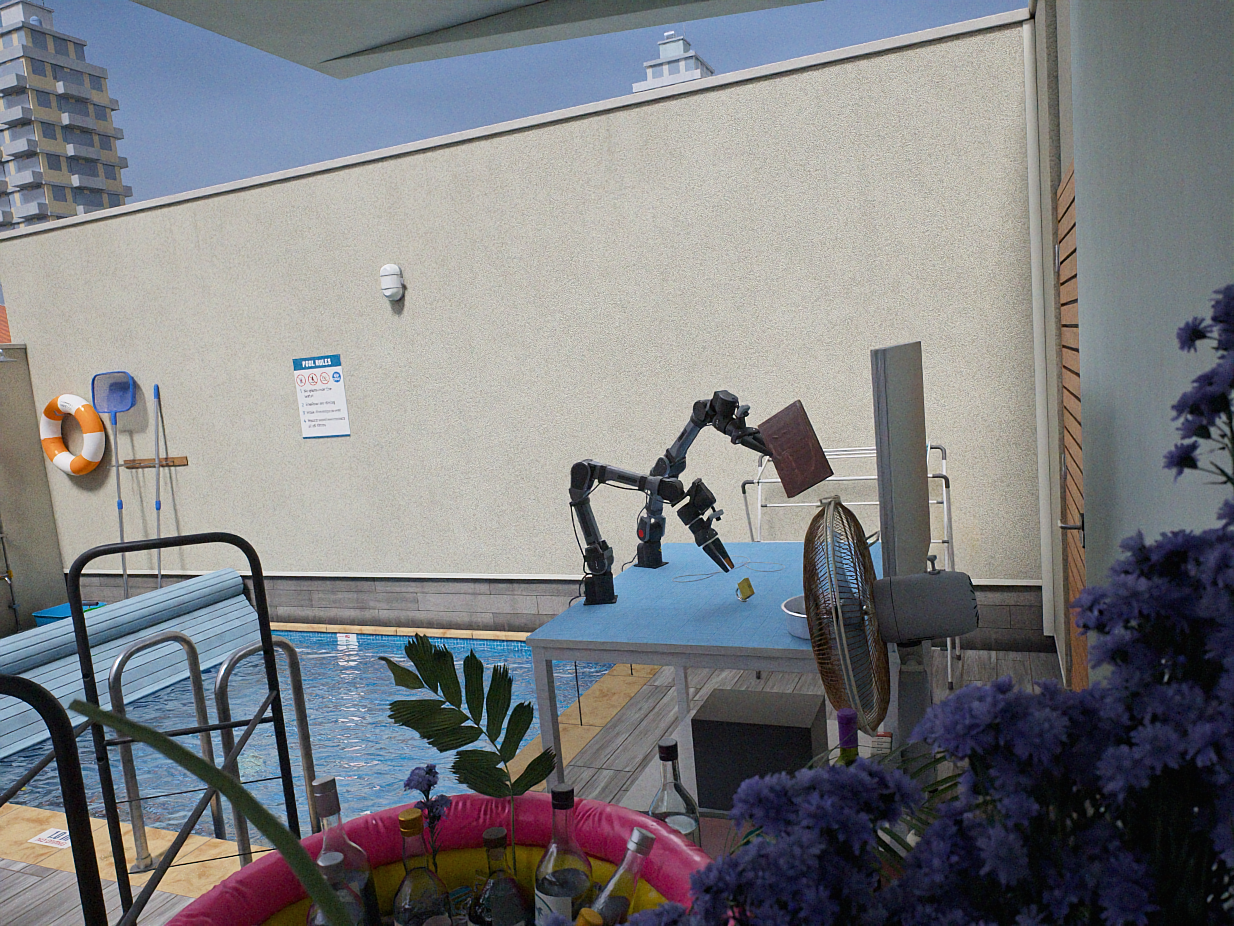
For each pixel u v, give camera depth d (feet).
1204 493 3.570
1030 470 14.121
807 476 8.250
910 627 5.475
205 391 20.607
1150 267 4.564
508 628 18.476
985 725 1.482
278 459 20.066
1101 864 1.473
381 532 19.257
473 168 17.101
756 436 8.725
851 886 1.546
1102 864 1.472
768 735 8.695
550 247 16.729
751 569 9.652
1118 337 5.818
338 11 8.698
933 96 13.857
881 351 6.436
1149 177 4.492
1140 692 1.485
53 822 11.773
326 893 1.231
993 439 14.262
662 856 4.037
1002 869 1.456
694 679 14.791
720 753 8.919
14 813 12.147
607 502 17.065
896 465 6.767
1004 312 13.926
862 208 14.502
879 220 14.430
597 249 16.374
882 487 6.579
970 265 14.012
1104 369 6.616
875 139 14.271
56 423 22.284
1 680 4.242
